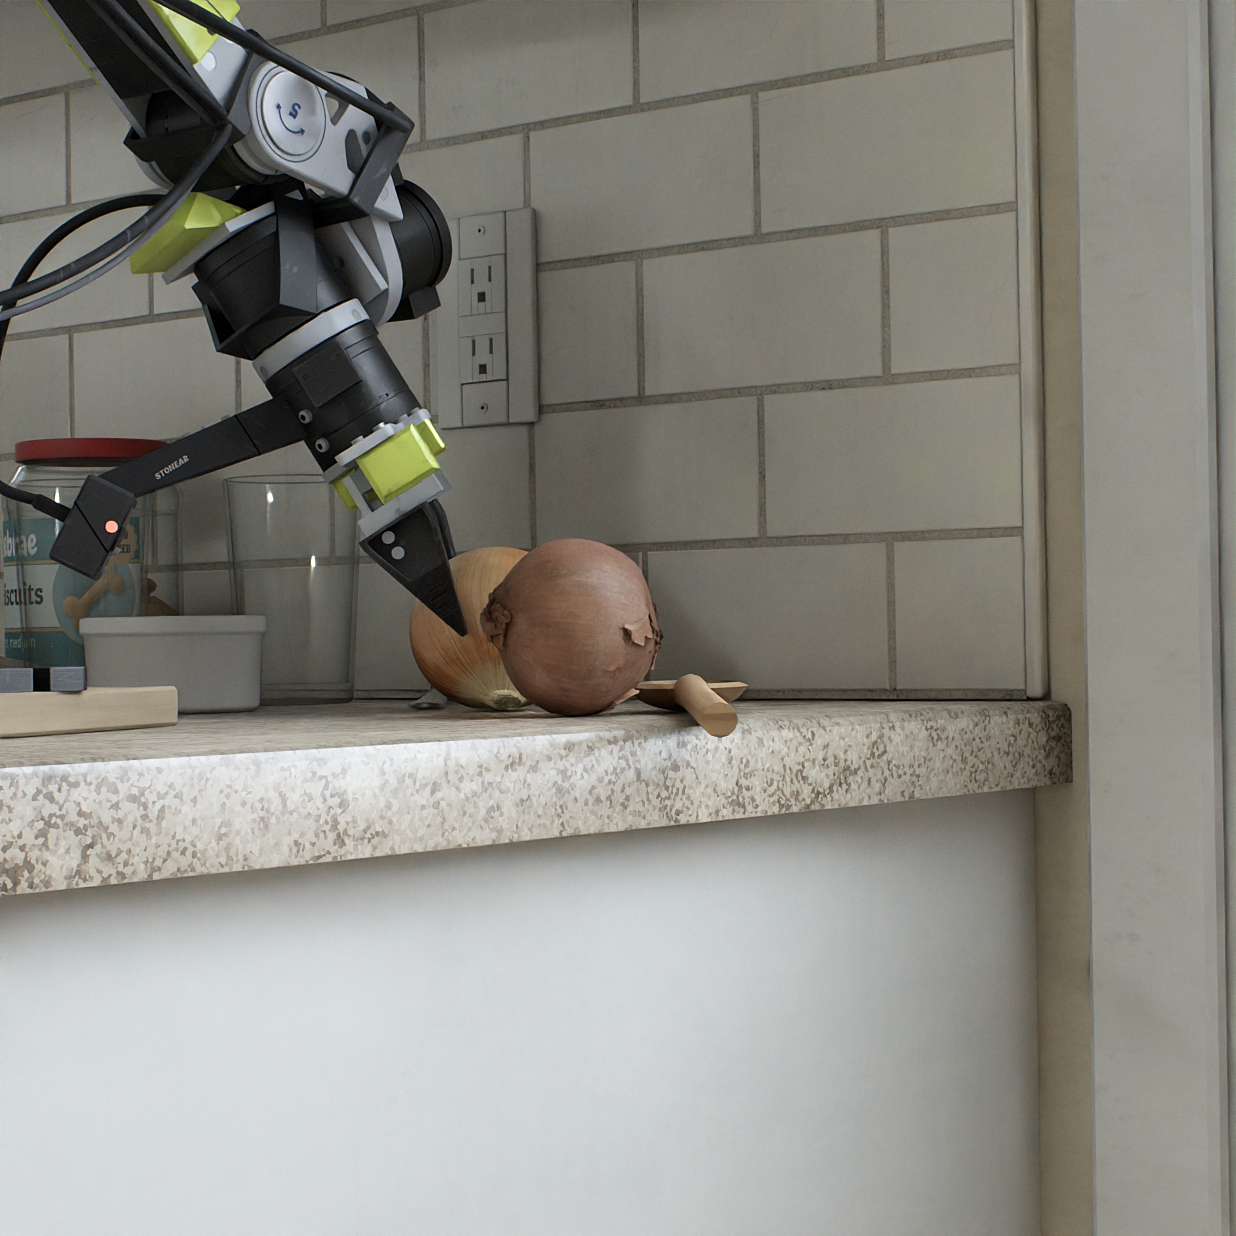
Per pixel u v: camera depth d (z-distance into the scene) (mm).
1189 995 1199
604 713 1177
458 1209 954
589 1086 1011
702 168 1377
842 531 1324
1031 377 1256
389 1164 928
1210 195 1202
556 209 1438
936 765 1163
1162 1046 1208
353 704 1420
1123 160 1216
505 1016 975
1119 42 1217
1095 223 1226
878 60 1310
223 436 1220
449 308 1480
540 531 1447
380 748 901
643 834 1039
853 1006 1147
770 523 1352
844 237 1322
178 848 830
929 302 1291
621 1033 1026
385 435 1159
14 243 1725
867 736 1123
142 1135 843
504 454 1463
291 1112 892
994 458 1270
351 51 1534
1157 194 1206
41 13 1707
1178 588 1201
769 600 1352
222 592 1605
